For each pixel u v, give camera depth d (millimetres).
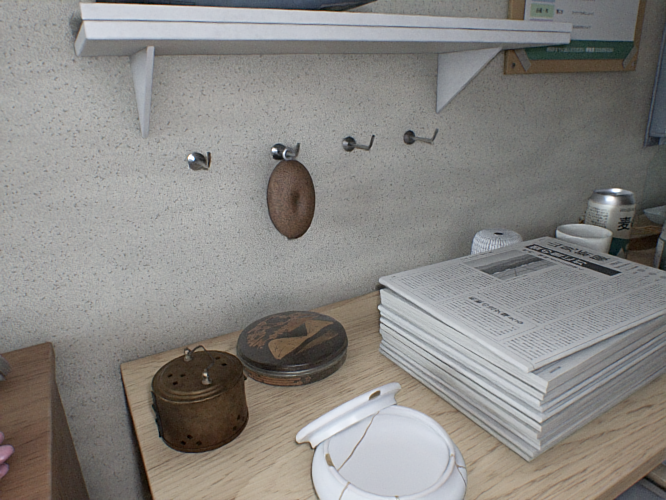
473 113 704
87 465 555
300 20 368
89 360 523
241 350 507
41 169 450
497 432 399
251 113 537
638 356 428
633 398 446
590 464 373
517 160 781
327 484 325
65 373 513
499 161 760
